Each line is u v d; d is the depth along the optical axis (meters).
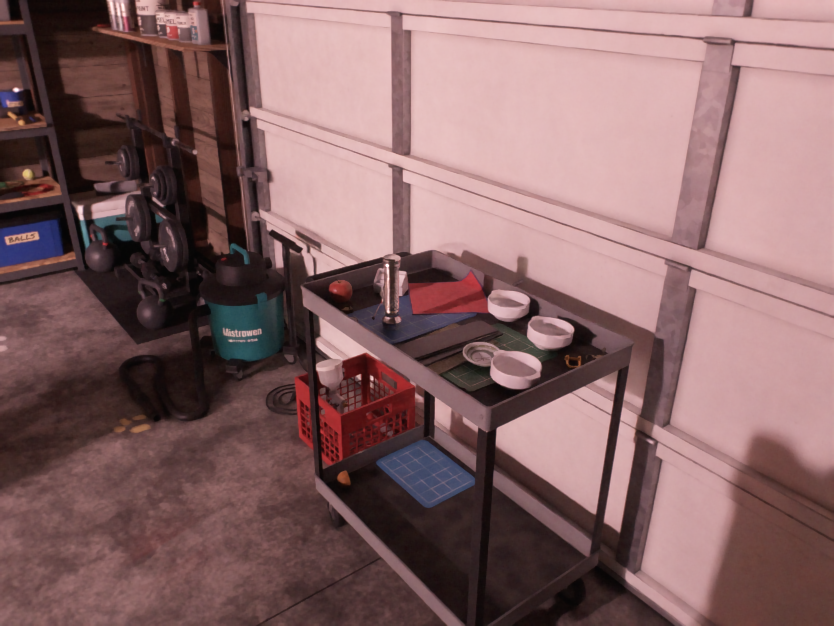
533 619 2.030
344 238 2.961
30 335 3.563
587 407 2.037
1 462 2.647
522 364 1.654
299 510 2.429
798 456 1.589
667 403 1.806
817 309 1.437
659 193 1.695
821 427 1.528
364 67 2.523
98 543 2.279
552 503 2.329
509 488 2.254
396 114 2.394
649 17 1.562
